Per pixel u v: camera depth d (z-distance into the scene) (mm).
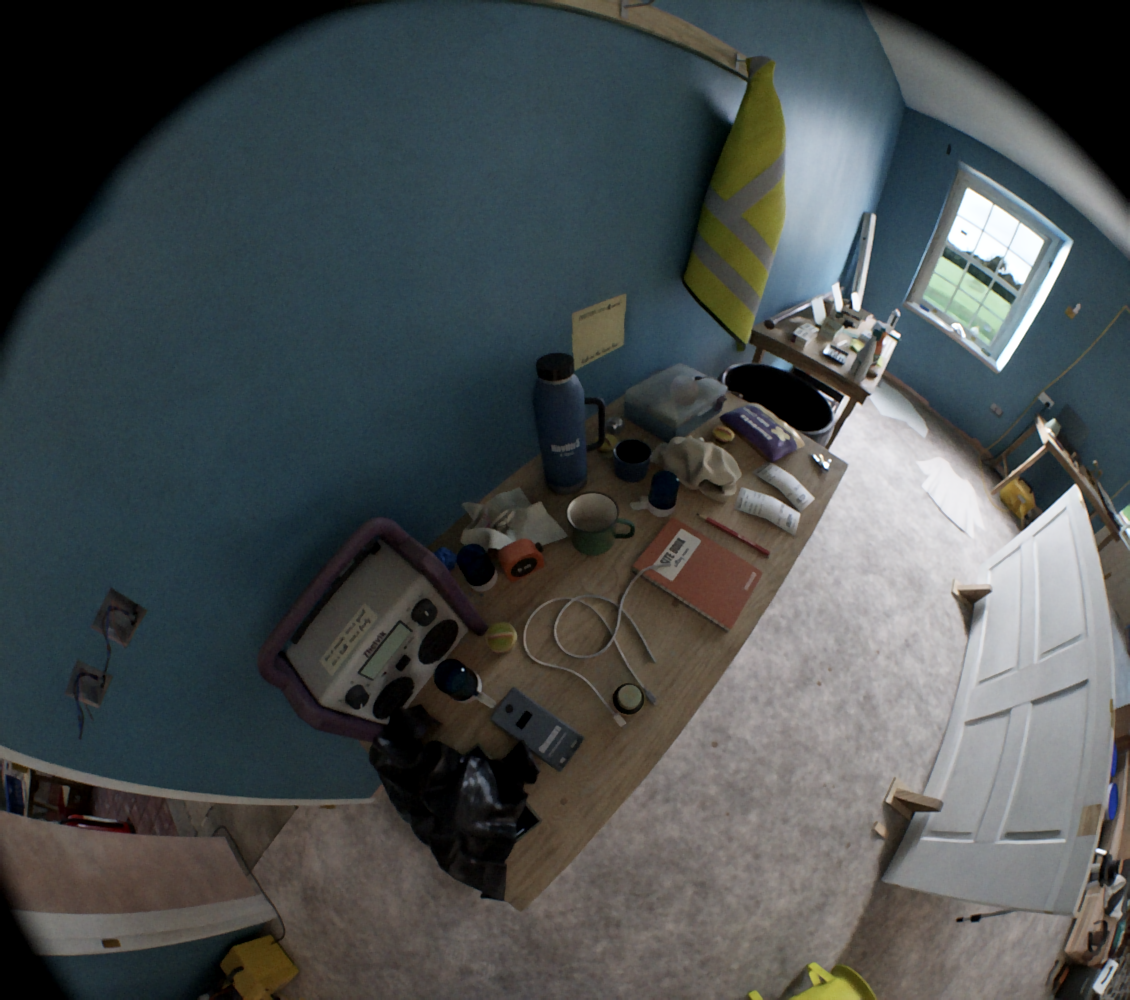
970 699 1215
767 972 933
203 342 179
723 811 1223
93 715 186
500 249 400
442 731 575
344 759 906
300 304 253
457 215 306
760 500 765
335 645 410
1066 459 1198
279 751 648
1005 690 994
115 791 912
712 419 884
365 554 449
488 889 467
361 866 1086
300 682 388
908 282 1650
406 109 115
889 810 1177
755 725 1351
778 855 1143
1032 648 917
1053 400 1254
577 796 540
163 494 232
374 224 240
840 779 1249
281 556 458
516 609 664
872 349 949
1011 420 1748
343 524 536
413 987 878
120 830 459
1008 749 816
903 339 2103
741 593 667
